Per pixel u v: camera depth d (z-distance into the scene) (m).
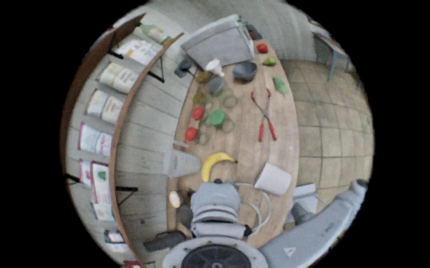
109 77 0.133
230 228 0.064
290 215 0.599
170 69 0.463
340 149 0.523
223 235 0.055
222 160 0.429
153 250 0.203
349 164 0.357
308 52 0.650
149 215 0.364
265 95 0.385
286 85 0.334
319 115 0.786
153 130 0.436
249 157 0.371
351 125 0.371
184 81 0.575
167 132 0.510
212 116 0.382
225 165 0.416
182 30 0.418
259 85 0.410
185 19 0.371
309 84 0.881
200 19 0.522
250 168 0.358
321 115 0.766
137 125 0.360
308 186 0.655
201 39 0.352
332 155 0.605
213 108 0.528
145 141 0.401
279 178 0.229
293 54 0.923
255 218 0.289
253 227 0.279
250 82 0.441
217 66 0.469
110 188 0.131
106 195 0.116
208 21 0.653
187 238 0.413
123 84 0.195
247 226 0.132
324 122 0.732
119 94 0.252
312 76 0.832
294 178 0.260
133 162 0.343
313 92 0.844
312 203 0.504
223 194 0.126
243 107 0.433
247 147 0.384
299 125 0.953
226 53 0.451
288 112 0.318
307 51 0.645
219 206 0.100
